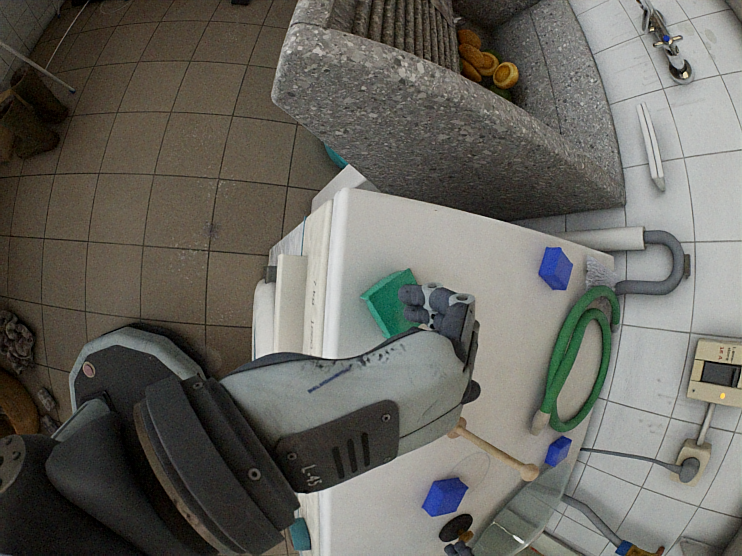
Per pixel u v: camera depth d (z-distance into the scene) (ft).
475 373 0.818
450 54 1.227
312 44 0.578
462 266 0.787
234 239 3.077
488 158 1.134
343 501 0.661
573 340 0.938
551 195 1.448
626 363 1.255
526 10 1.702
